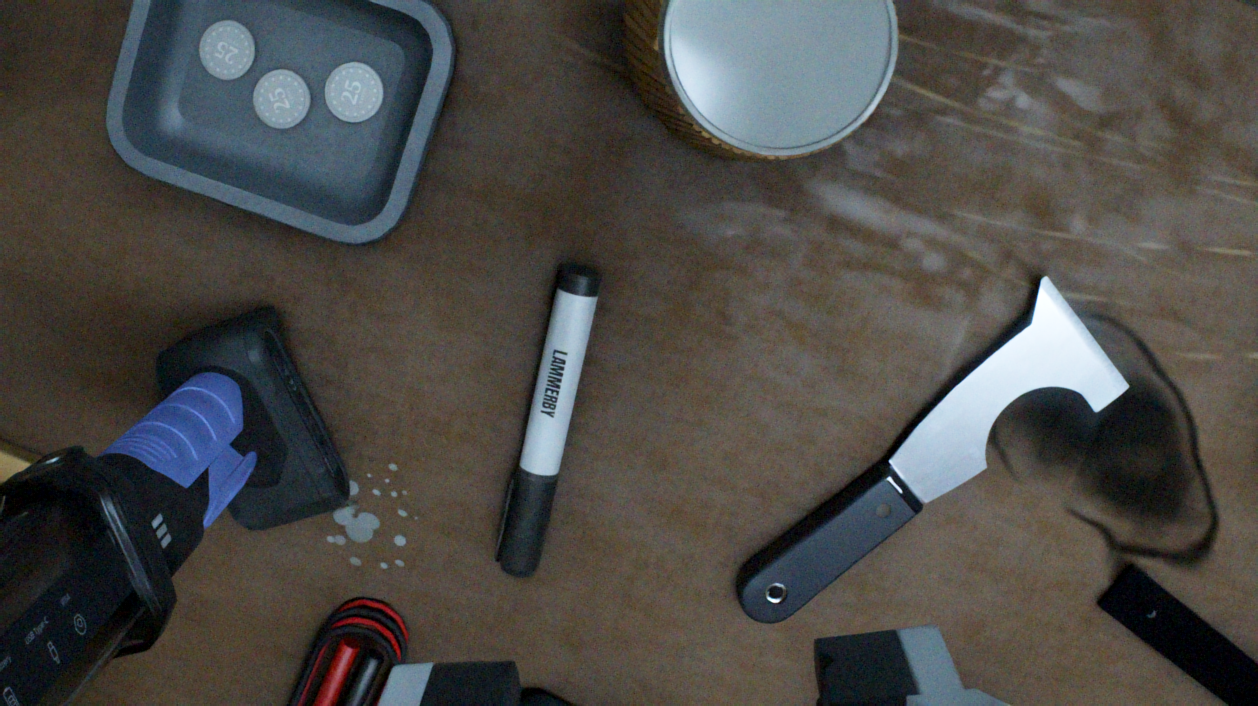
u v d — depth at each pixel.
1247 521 0.520
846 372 0.505
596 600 0.538
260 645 0.551
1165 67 0.464
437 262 0.496
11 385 0.517
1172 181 0.478
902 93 0.472
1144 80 0.466
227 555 0.538
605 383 0.509
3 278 0.503
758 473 0.519
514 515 0.510
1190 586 0.530
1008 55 0.466
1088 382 0.494
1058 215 0.483
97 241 0.497
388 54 0.470
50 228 0.496
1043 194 0.481
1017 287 0.493
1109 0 0.458
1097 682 0.545
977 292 0.494
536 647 0.546
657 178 0.484
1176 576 0.529
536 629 0.543
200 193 0.465
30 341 0.511
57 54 0.474
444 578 0.537
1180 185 0.478
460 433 0.517
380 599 0.542
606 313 0.501
